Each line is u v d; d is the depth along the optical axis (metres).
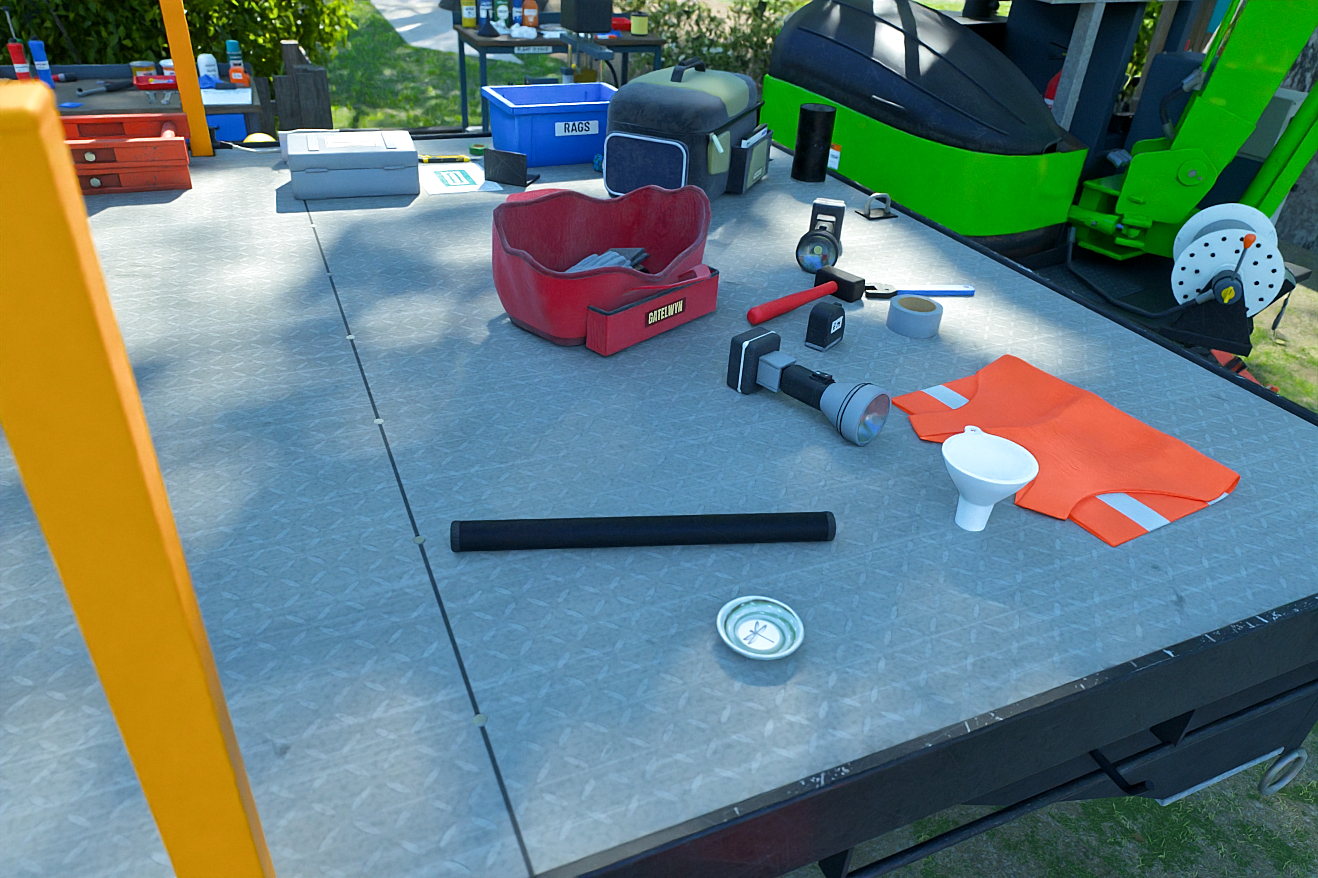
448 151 2.612
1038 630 1.040
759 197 2.408
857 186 2.520
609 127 2.200
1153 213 3.227
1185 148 3.103
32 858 0.739
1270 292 2.818
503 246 1.530
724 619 1.001
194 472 1.206
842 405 1.329
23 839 0.752
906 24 3.169
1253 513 1.270
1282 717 1.453
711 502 1.216
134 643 0.493
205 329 1.563
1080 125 3.685
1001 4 16.681
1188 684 1.046
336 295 1.715
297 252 1.888
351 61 8.535
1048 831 1.937
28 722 0.852
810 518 1.136
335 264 1.845
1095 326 1.801
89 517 0.447
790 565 1.114
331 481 1.207
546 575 1.071
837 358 1.611
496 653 0.961
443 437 1.315
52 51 5.588
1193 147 3.099
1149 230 3.319
